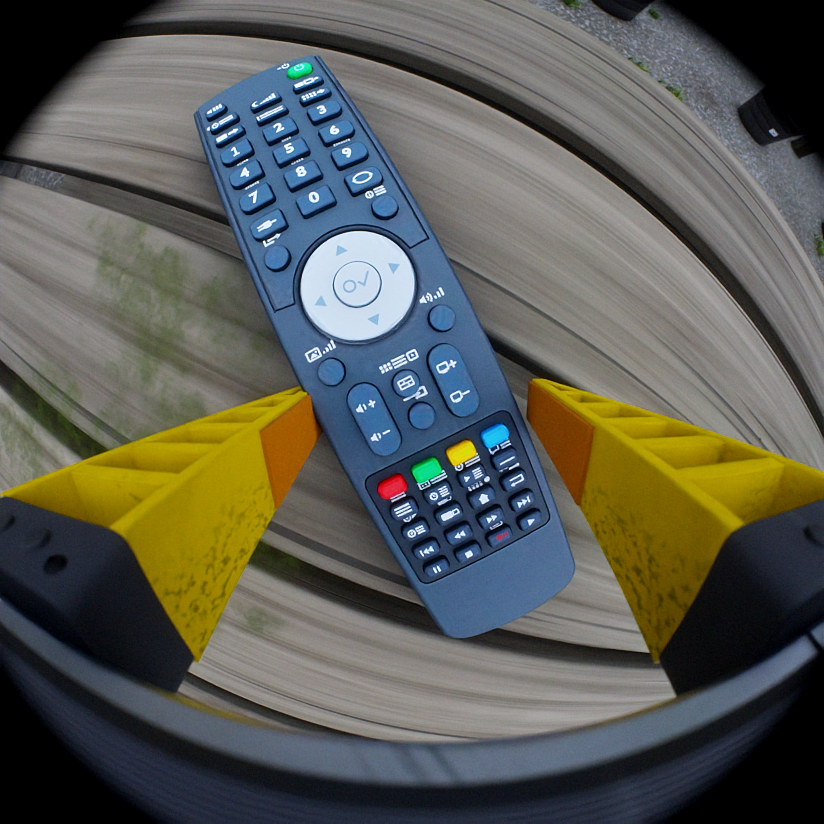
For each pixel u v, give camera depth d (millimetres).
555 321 118
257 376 112
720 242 119
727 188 115
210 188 101
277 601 124
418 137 105
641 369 123
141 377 108
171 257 103
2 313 94
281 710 133
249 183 83
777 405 135
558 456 79
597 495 60
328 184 86
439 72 106
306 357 92
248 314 109
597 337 120
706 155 112
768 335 139
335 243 88
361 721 138
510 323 117
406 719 139
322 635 128
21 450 105
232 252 576
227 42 88
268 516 67
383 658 132
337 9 90
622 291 118
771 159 878
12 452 104
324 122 83
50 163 86
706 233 118
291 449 79
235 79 93
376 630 129
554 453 82
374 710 137
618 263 117
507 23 96
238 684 129
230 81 93
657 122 108
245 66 92
